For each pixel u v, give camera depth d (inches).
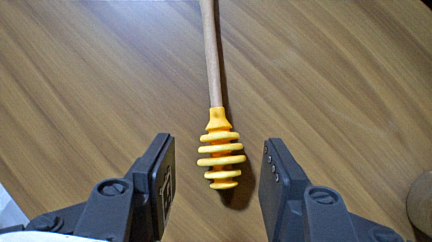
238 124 7.41
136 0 7.79
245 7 7.55
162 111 7.57
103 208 2.36
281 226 3.13
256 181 7.30
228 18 7.56
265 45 7.46
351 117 7.19
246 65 7.47
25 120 7.89
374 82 7.18
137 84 7.65
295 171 3.09
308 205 2.53
